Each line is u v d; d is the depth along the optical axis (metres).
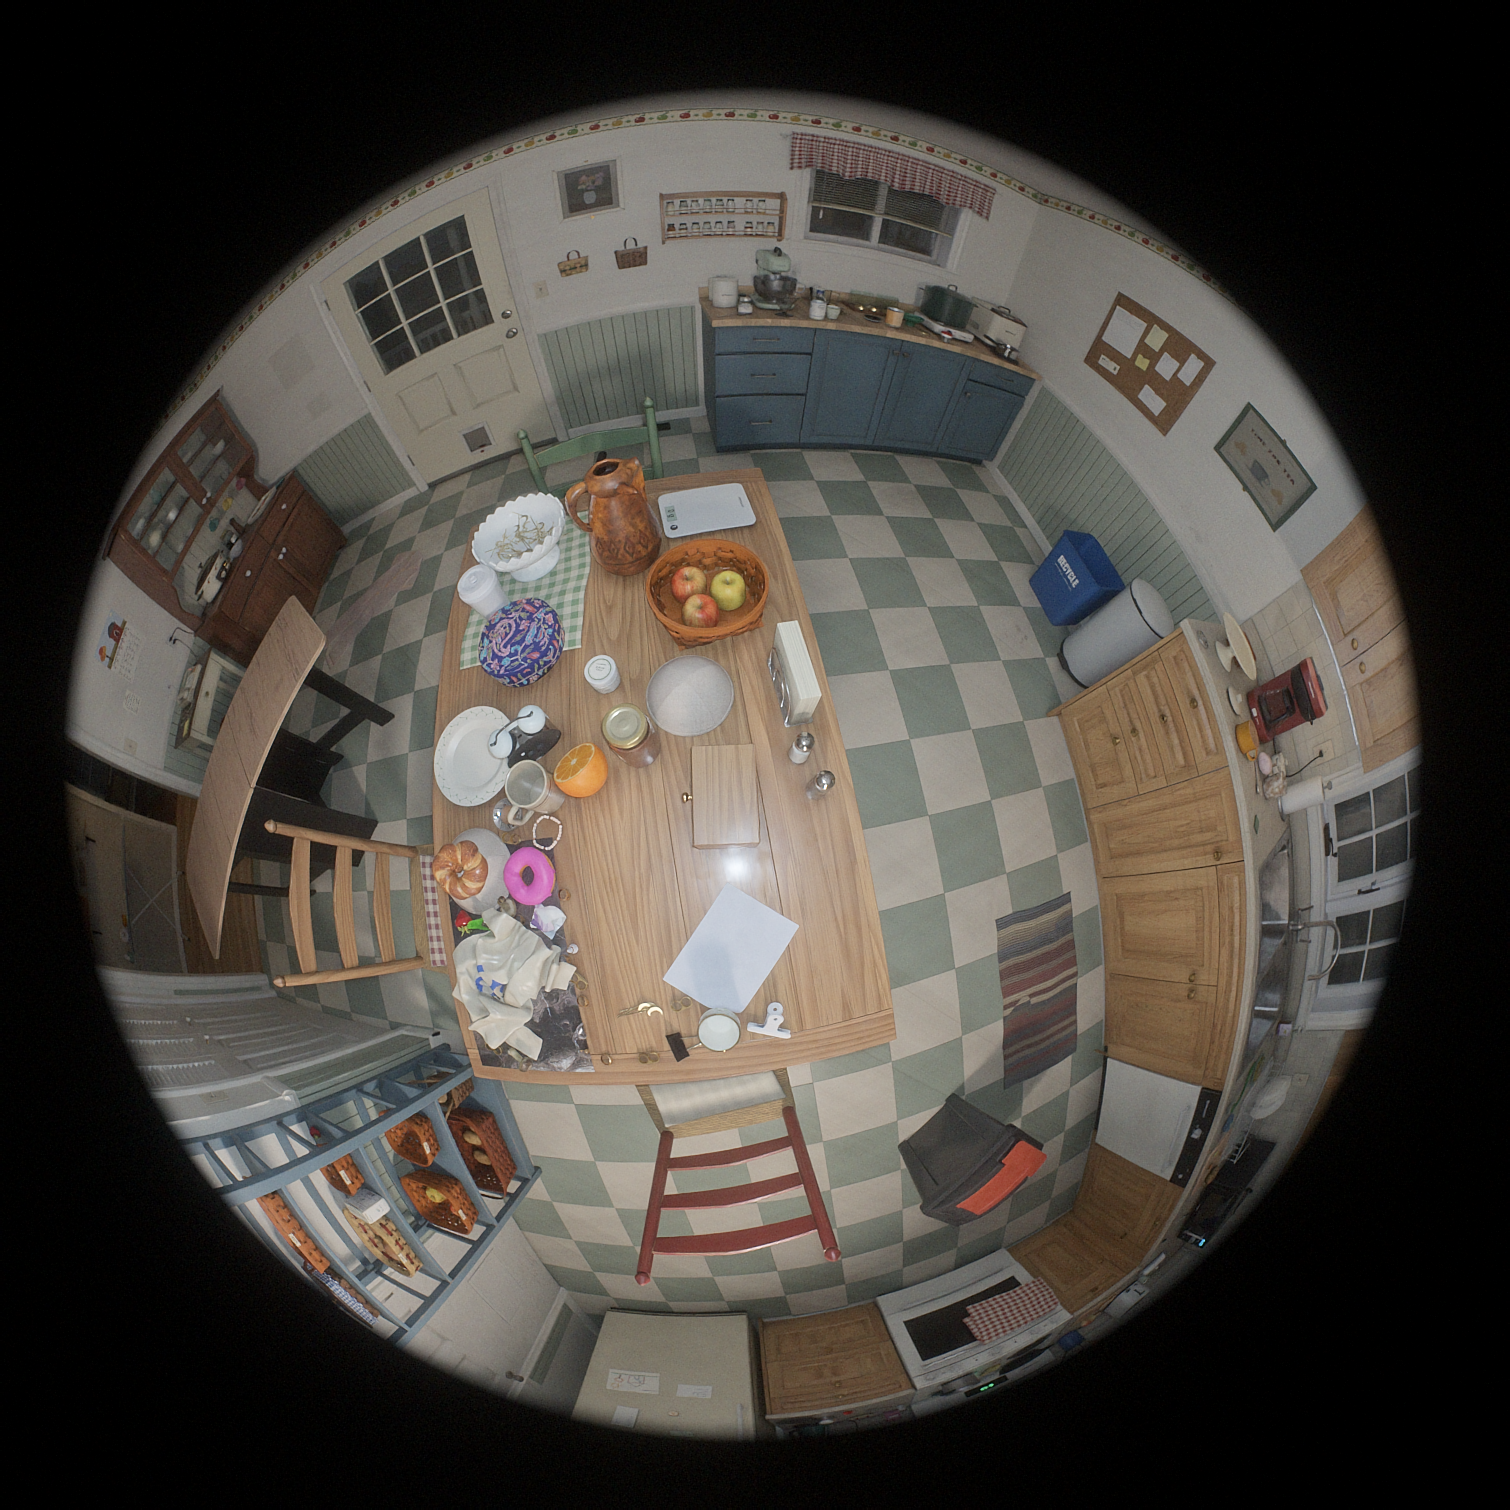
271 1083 0.357
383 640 1.672
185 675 0.720
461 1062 1.104
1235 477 0.494
